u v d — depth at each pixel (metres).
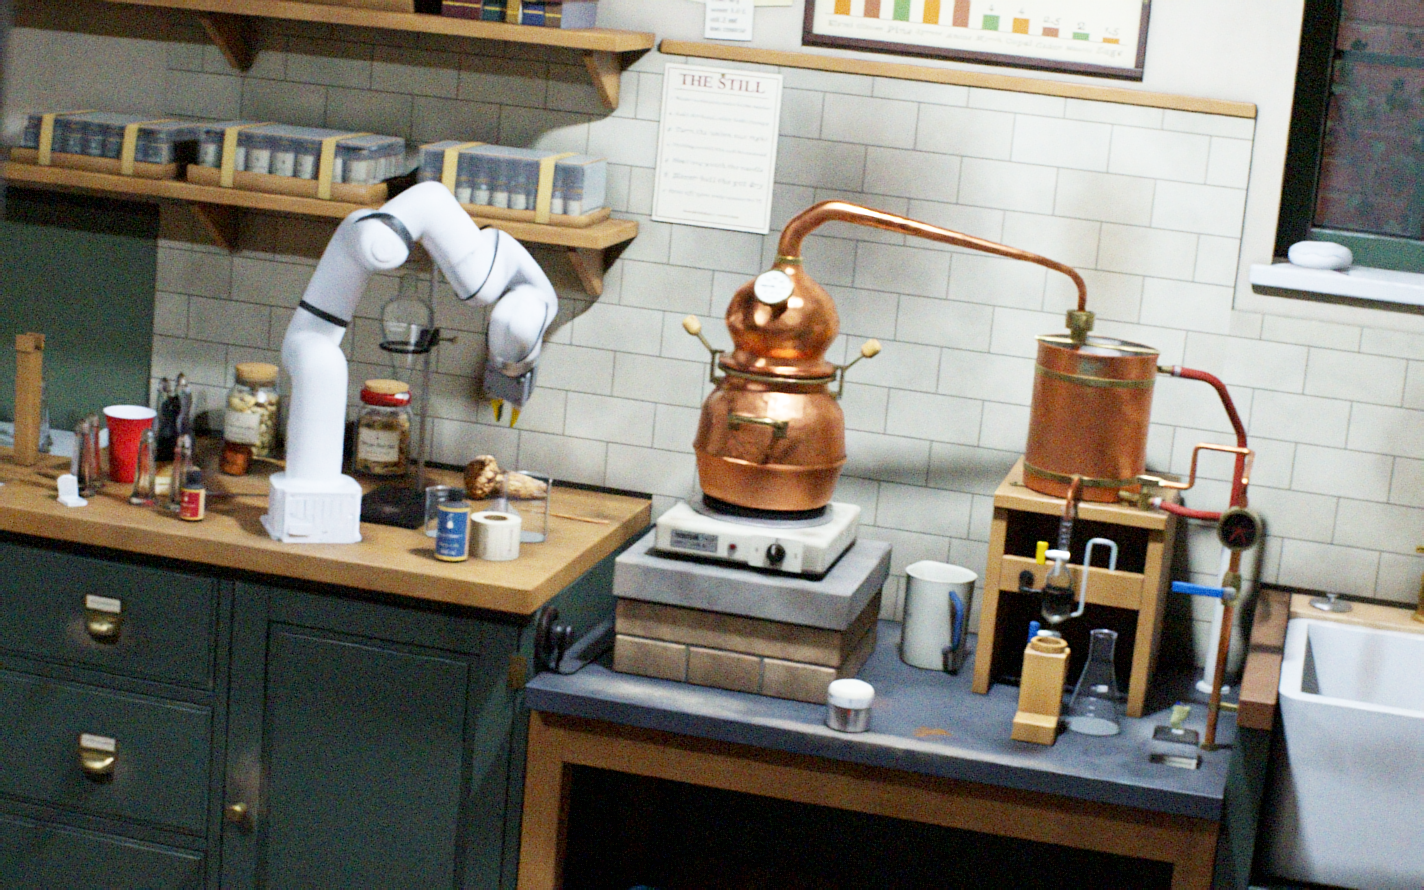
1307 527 3.980
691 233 4.141
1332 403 3.939
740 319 3.732
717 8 4.073
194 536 3.747
